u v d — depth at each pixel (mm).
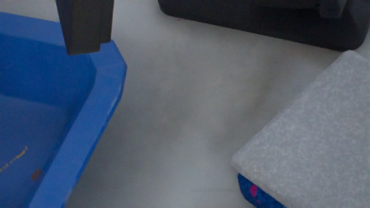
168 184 378
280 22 413
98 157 392
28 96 408
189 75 411
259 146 346
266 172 339
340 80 359
